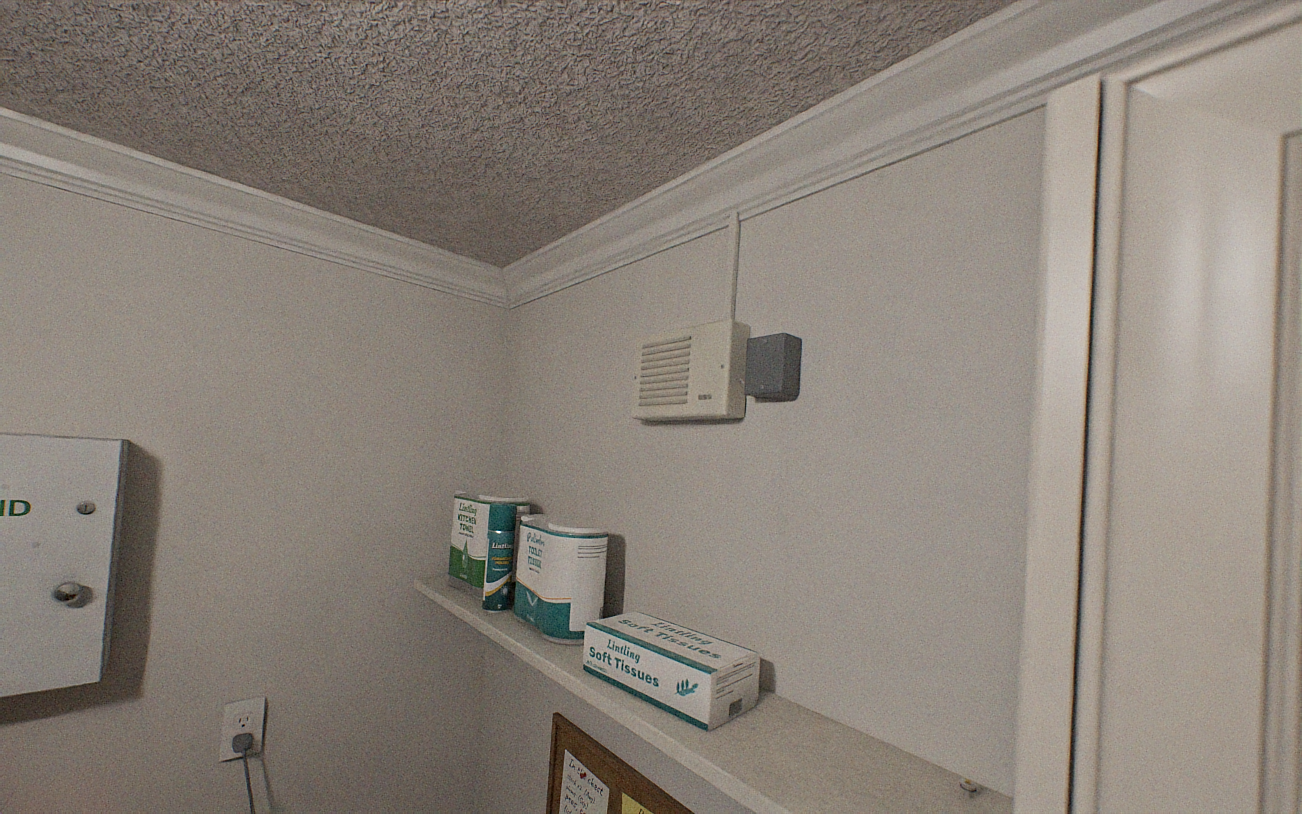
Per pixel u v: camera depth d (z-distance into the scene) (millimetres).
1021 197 563
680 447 922
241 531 1074
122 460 877
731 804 791
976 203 595
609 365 1094
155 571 990
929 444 615
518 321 1412
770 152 761
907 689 616
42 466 804
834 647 686
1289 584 199
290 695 1137
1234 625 208
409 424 1286
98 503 845
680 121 742
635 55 628
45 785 904
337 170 937
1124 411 238
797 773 549
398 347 1265
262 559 1098
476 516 1143
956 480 591
